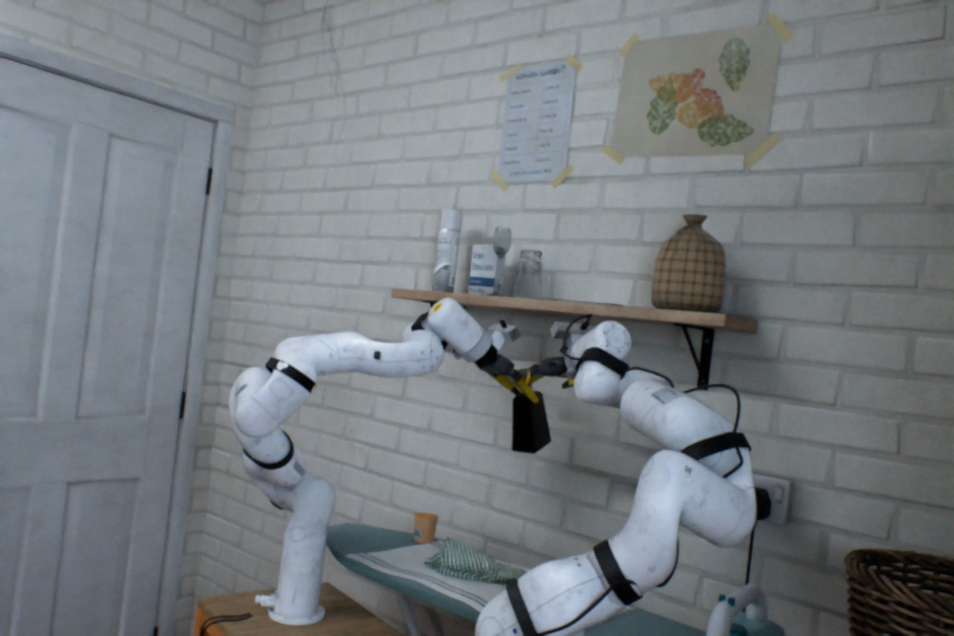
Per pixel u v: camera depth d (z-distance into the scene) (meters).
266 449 1.623
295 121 2.589
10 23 2.156
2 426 2.224
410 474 2.135
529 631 1.009
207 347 2.702
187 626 2.732
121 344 2.473
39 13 2.211
